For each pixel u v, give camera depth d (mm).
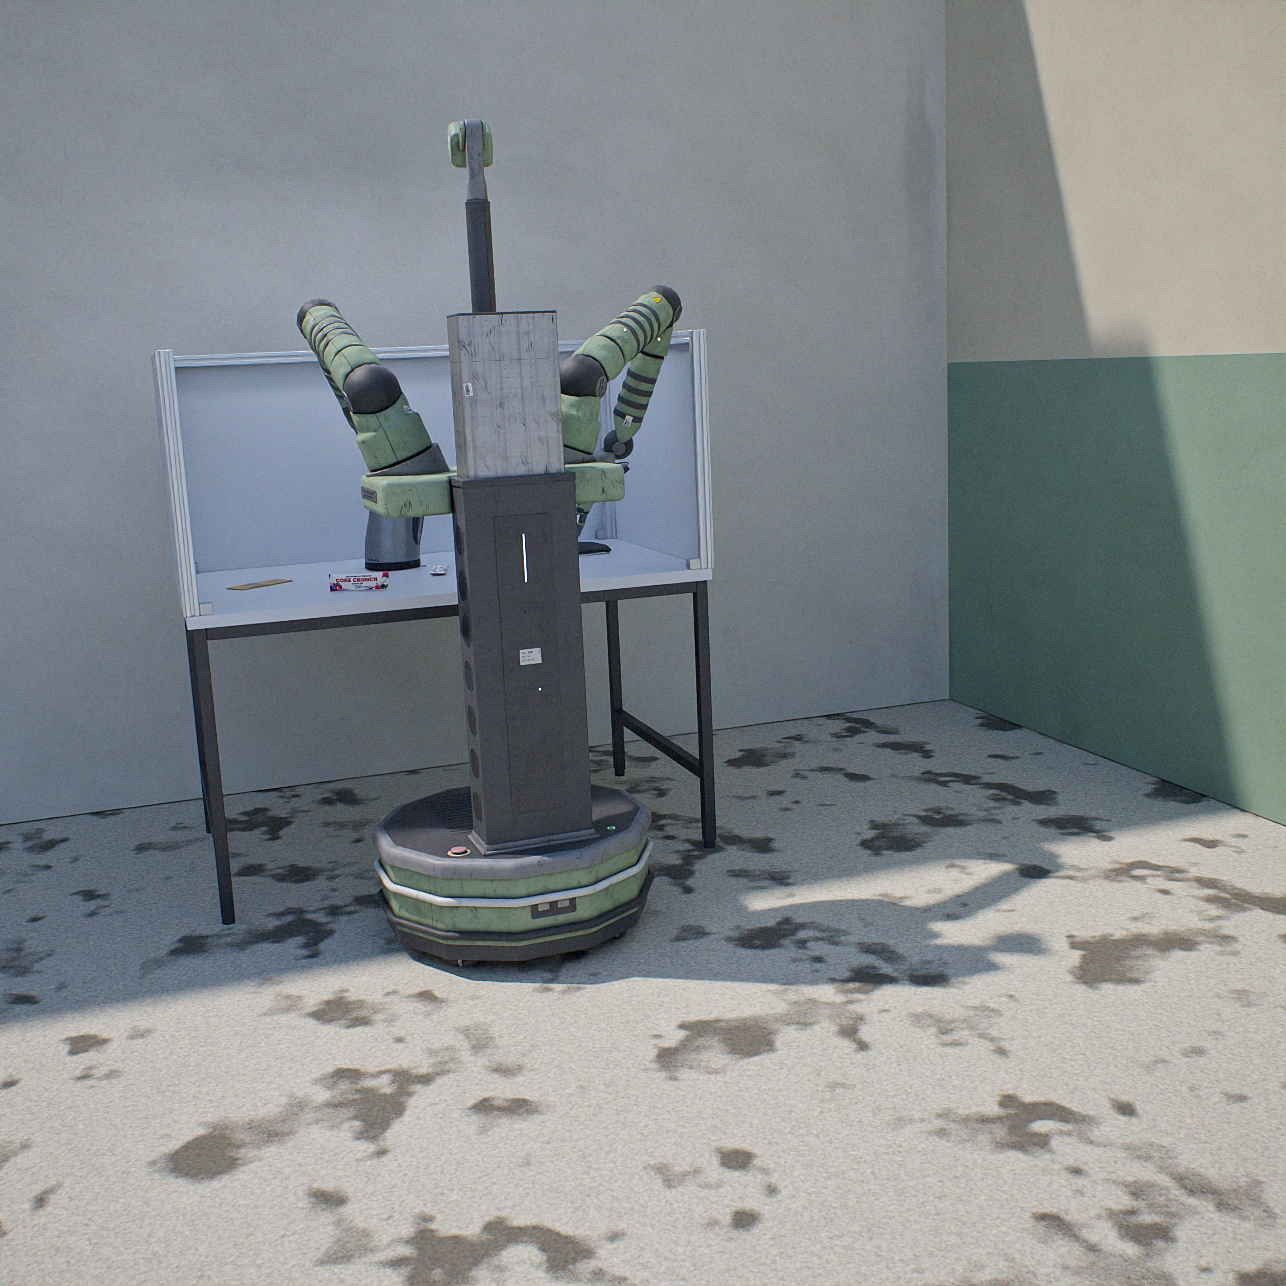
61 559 4254
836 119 4839
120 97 4112
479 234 3033
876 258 4968
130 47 4100
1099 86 4198
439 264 4482
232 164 4238
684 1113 2488
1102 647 4452
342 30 4280
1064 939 3144
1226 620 3928
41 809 4347
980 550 5043
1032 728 4853
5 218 4064
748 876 3613
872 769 4493
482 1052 2744
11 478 4175
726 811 4141
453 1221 2202
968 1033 2732
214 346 4301
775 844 3841
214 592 3663
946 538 5234
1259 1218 2119
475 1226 2187
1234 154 3727
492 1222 2195
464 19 4391
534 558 3000
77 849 4062
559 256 4602
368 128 4348
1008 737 4791
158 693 4406
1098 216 4261
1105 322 4280
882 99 4882
